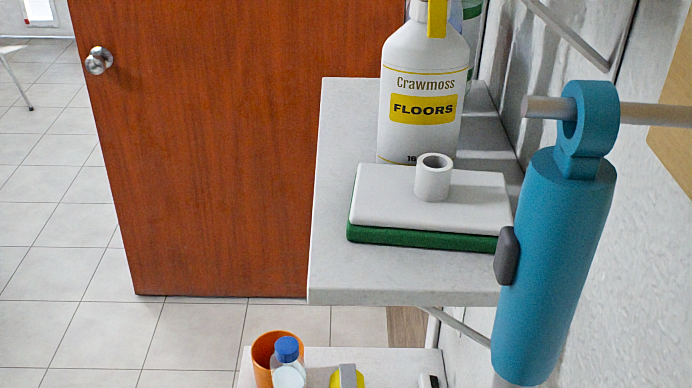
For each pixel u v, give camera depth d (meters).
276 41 1.760
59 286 2.367
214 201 2.074
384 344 2.160
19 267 2.450
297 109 1.880
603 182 0.226
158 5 1.704
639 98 0.374
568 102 0.218
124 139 1.942
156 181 2.030
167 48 1.774
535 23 0.577
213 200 2.071
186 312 2.268
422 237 0.499
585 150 0.217
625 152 0.391
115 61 1.796
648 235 0.360
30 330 2.185
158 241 2.171
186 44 1.767
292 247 2.183
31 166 3.045
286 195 2.059
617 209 0.401
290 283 2.279
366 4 1.700
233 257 2.210
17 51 4.201
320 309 2.291
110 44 1.768
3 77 3.865
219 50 1.776
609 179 0.228
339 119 0.685
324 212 0.545
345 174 0.595
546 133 0.541
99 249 2.546
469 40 0.665
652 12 0.360
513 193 0.574
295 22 1.729
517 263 0.253
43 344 2.135
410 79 0.529
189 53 1.782
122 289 2.359
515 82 0.640
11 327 2.195
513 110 0.646
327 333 2.197
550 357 0.273
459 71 0.531
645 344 0.362
